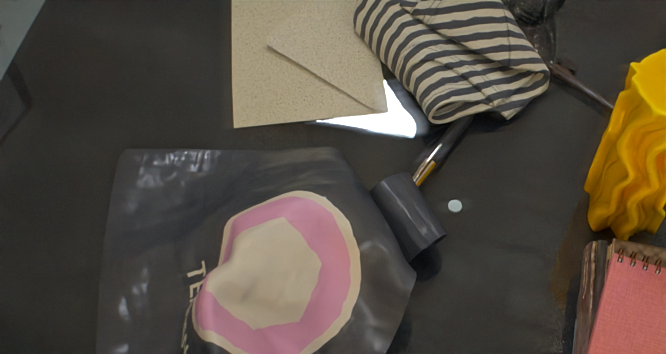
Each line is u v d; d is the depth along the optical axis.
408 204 0.574
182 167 0.610
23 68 0.662
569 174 0.661
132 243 0.566
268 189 0.565
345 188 0.551
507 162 0.660
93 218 0.595
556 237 0.629
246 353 0.477
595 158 0.600
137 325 0.541
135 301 0.546
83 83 0.660
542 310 0.596
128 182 0.597
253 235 0.509
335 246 0.533
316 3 0.711
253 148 0.643
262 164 0.602
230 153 0.622
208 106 0.660
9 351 0.533
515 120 0.684
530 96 0.677
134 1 0.714
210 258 0.544
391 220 0.575
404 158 0.652
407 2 0.673
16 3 0.700
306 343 0.533
